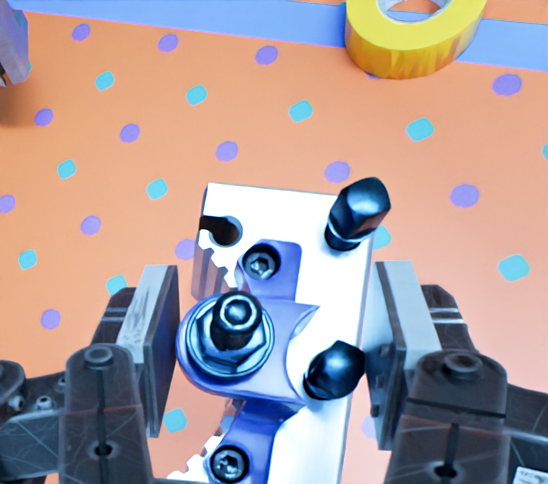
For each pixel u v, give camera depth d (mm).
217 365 134
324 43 370
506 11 339
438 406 91
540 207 314
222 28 394
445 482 73
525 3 337
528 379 301
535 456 92
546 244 310
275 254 159
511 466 95
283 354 138
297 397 136
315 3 377
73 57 428
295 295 155
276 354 138
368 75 357
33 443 115
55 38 436
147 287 135
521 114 326
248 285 157
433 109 341
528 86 328
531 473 94
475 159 329
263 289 156
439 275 323
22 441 114
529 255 312
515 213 318
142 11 417
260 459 150
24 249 409
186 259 371
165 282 136
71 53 429
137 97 405
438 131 338
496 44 337
